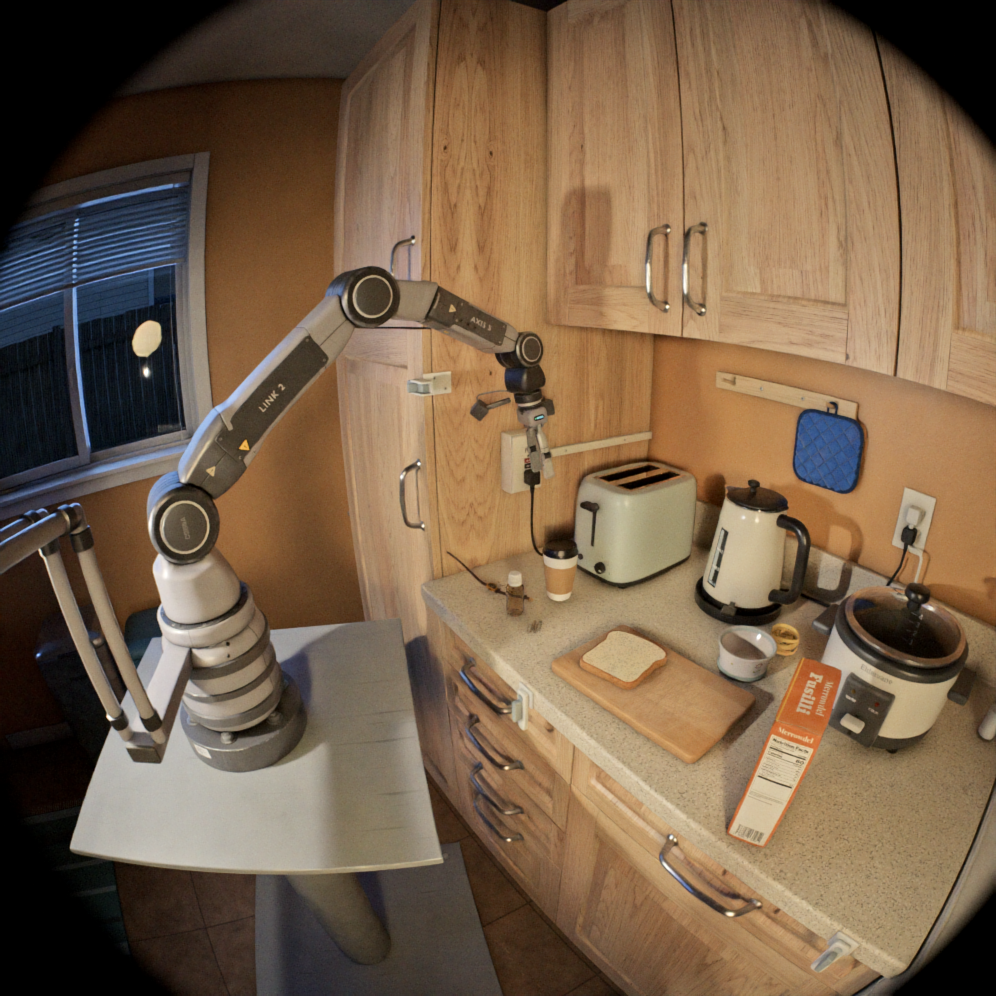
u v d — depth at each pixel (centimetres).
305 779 60.9
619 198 79.0
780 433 100.7
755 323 65.9
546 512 119.9
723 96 56.4
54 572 31.6
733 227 64.4
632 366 121.3
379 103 87.8
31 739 133.1
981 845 37.7
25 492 121.1
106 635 35.1
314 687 79.0
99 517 143.2
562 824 87.2
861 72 37.6
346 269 119.0
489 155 83.5
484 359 98.6
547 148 88.9
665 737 64.7
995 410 60.7
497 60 75.4
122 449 153.9
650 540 102.7
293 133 139.1
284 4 77.4
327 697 77.1
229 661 57.2
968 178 33.7
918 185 39.4
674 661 80.0
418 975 94.8
